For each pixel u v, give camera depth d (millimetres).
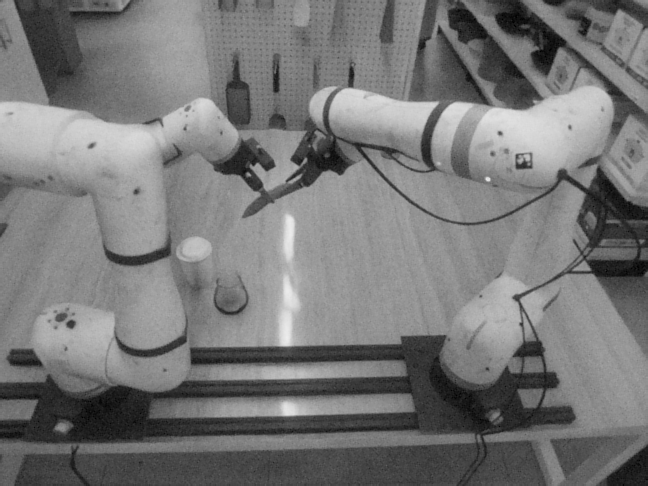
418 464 1772
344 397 1089
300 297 1303
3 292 1268
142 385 846
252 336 1202
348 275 1371
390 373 1140
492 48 3837
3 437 976
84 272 1335
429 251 1459
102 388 954
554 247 922
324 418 1018
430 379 1086
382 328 1237
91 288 1293
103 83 3976
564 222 891
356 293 1322
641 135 2159
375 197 1647
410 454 1799
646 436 1138
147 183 645
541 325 1265
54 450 1024
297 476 1723
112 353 839
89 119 673
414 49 1965
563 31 2727
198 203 1582
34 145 614
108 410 991
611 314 1303
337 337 1211
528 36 3583
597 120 723
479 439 1087
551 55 3277
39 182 641
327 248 1449
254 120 2184
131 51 4495
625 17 2316
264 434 1014
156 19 5170
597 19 2518
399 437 1031
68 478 1677
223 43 1933
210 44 1926
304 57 1984
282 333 1213
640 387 1136
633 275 2542
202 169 1726
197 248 1242
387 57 1991
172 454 1760
